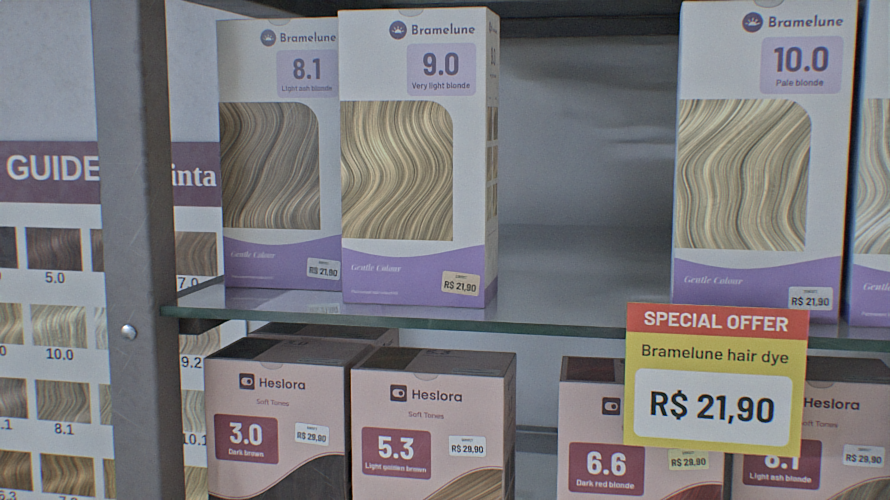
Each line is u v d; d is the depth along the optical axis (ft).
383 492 1.748
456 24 1.613
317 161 1.811
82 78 3.352
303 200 1.829
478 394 1.684
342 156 1.688
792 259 1.541
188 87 3.268
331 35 1.771
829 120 1.499
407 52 1.637
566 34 2.822
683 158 1.557
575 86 2.940
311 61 1.786
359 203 1.693
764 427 1.496
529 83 2.970
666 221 2.937
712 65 1.527
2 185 3.464
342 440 1.764
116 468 1.749
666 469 1.636
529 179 3.012
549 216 3.015
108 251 1.689
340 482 1.777
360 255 1.707
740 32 1.510
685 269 1.582
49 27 3.353
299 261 1.848
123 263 1.686
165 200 1.719
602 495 1.661
